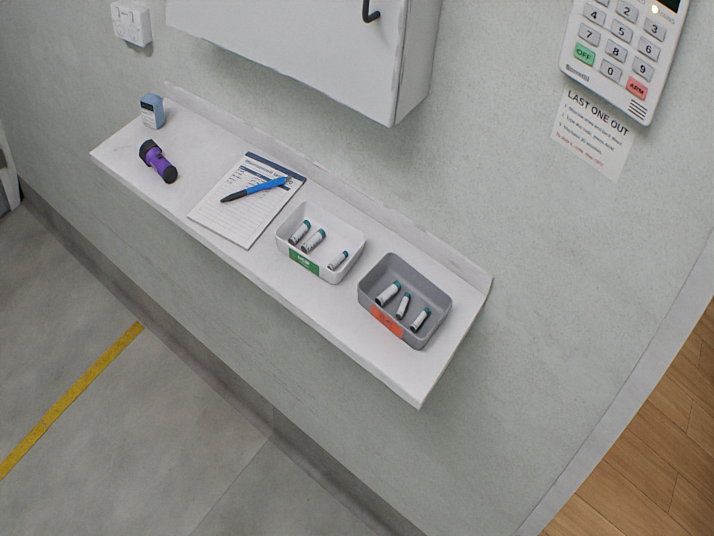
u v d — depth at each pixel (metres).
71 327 2.010
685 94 0.455
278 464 1.730
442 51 0.673
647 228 0.587
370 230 0.930
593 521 1.594
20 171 2.258
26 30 1.466
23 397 1.844
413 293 0.854
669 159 0.514
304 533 1.611
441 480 1.262
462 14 0.618
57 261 2.194
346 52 0.652
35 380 1.883
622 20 0.449
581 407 0.833
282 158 1.019
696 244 0.538
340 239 0.913
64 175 1.880
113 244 1.891
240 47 0.772
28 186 2.273
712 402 1.820
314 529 1.617
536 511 1.051
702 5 0.379
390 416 1.267
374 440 1.378
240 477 1.705
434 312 0.835
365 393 1.288
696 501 1.594
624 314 0.681
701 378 1.885
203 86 1.065
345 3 0.607
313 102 0.894
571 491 0.941
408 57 0.624
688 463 1.680
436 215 0.850
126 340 1.977
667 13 0.403
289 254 0.881
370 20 0.573
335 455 1.579
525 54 0.589
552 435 0.918
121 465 1.718
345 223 0.893
